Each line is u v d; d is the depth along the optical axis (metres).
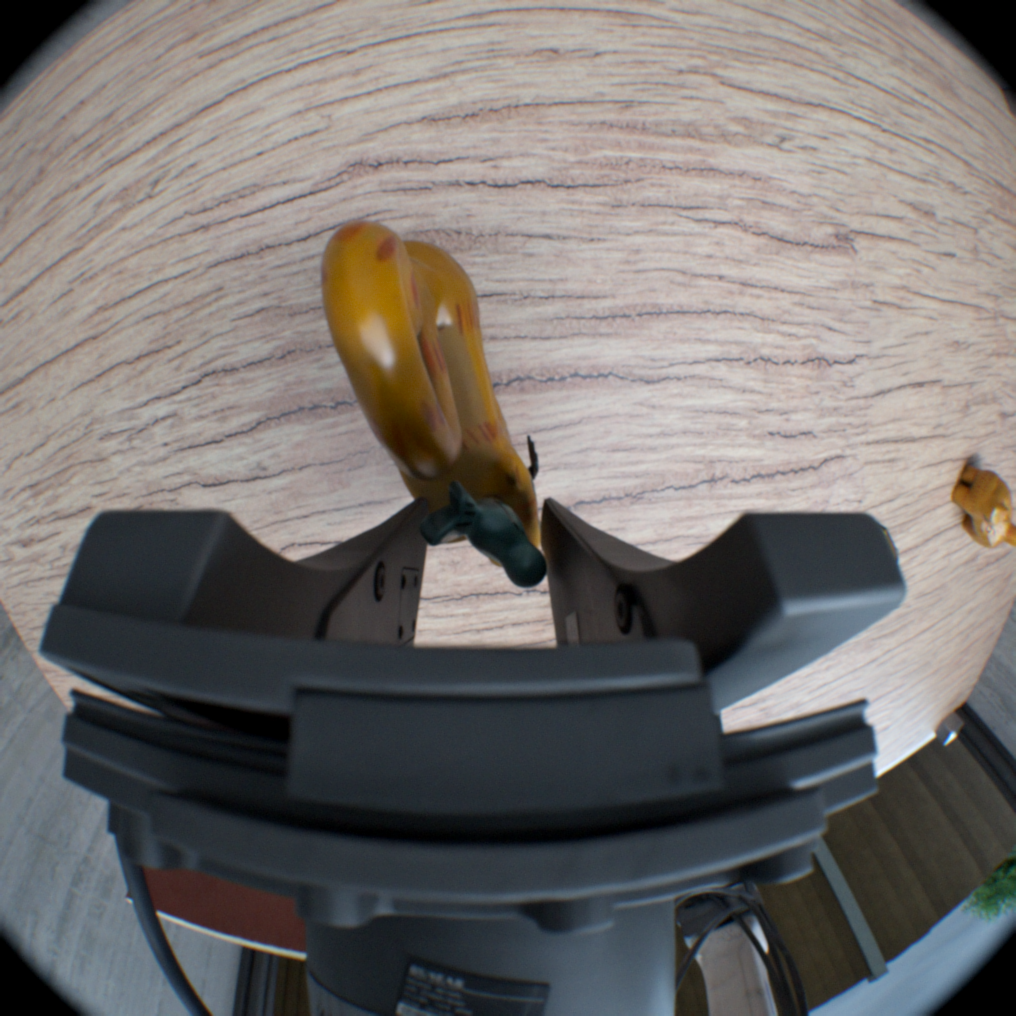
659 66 0.142
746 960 0.200
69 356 0.168
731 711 0.321
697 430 0.224
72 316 0.160
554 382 0.208
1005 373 0.222
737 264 0.189
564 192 0.172
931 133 0.139
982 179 0.147
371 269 0.063
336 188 0.162
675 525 0.245
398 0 0.117
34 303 0.148
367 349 0.067
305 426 0.205
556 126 0.158
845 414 0.227
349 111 0.145
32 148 0.097
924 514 0.267
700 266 0.189
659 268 0.189
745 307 0.199
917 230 0.176
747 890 0.306
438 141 0.157
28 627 0.235
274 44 0.119
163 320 0.173
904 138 0.146
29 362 0.162
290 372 0.194
